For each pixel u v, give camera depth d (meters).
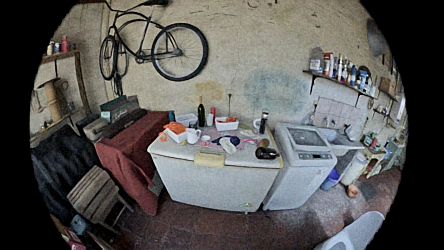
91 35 0.805
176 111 1.521
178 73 1.273
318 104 1.159
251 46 1.027
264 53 1.039
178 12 0.901
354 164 1.037
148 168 1.075
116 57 0.932
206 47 1.004
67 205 0.358
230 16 0.891
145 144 1.044
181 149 0.885
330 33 0.708
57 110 0.533
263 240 0.860
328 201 1.083
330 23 0.638
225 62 1.153
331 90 1.041
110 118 1.057
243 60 1.114
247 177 0.853
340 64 0.741
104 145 0.765
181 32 1.029
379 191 0.694
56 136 0.433
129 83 1.403
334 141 1.234
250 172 0.822
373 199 0.670
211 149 0.897
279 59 1.038
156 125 1.226
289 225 0.958
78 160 0.614
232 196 1.017
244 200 1.033
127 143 0.833
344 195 1.056
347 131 1.089
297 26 0.803
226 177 0.883
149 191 0.956
